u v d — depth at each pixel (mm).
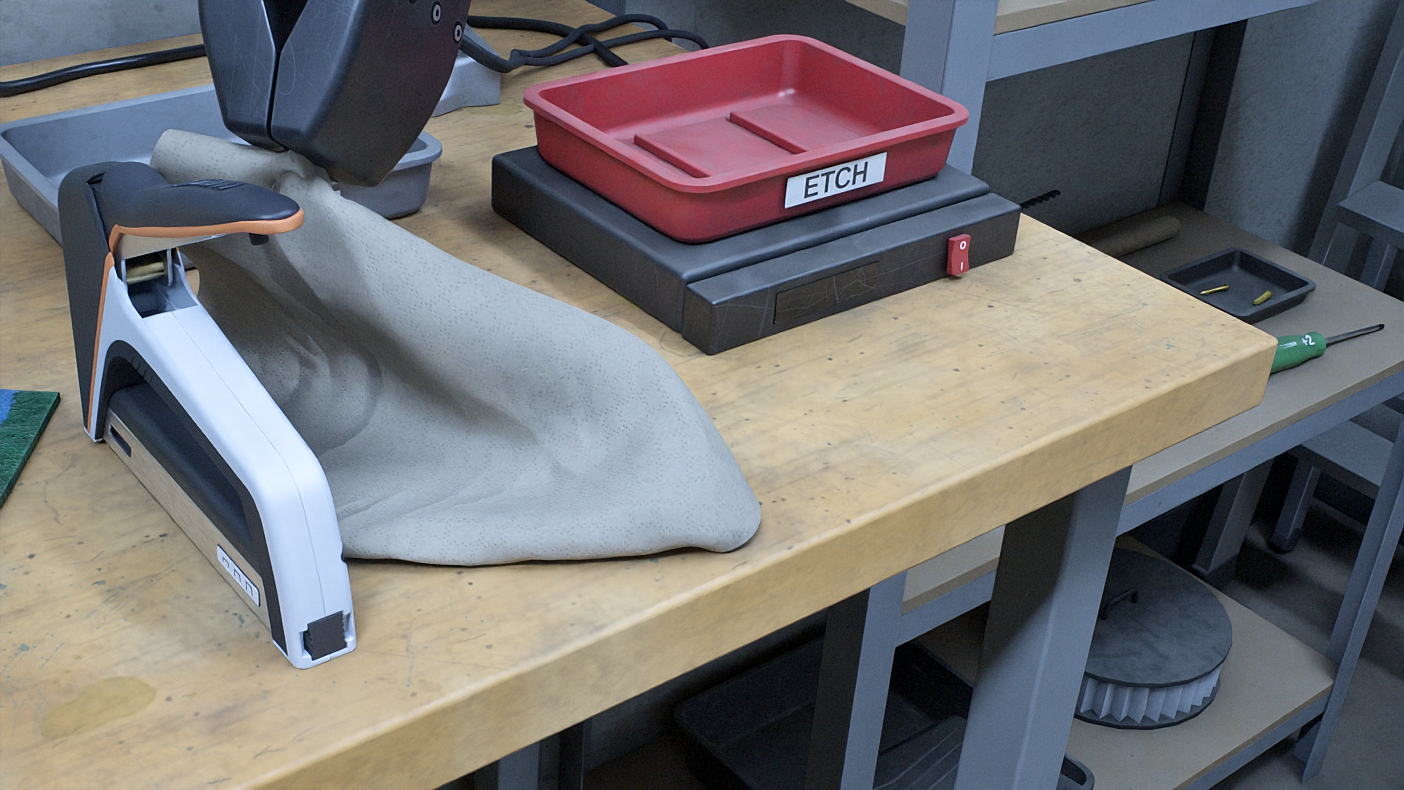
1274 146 1876
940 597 1186
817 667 1676
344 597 526
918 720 1669
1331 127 1938
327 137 551
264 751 494
